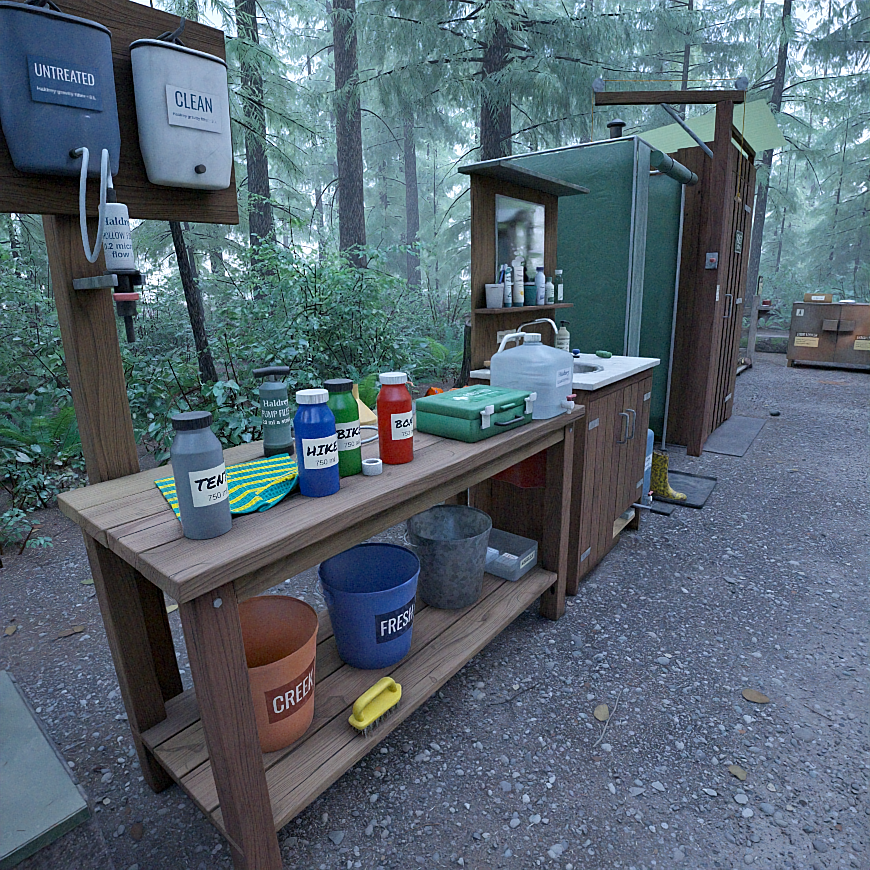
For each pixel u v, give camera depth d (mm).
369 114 24904
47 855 719
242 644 873
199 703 887
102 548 1089
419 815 1218
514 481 2073
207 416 849
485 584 1836
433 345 7593
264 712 1113
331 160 33182
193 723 1247
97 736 1437
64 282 1040
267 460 1269
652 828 1161
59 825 717
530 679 1661
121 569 1126
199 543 859
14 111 854
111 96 964
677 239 3559
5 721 898
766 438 4182
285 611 1320
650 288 3735
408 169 25040
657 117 16216
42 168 906
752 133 3809
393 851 1131
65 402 5102
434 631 1587
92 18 968
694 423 3721
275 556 873
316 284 5258
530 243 2379
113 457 1165
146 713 1212
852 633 1802
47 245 1062
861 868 1032
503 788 1284
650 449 2809
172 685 1355
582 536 2059
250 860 949
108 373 1131
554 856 1112
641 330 3841
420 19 8547
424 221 27372
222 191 1243
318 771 1113
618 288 2903
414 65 8143
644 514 2844
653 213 3612
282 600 1320
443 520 1866
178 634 1908
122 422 1170
